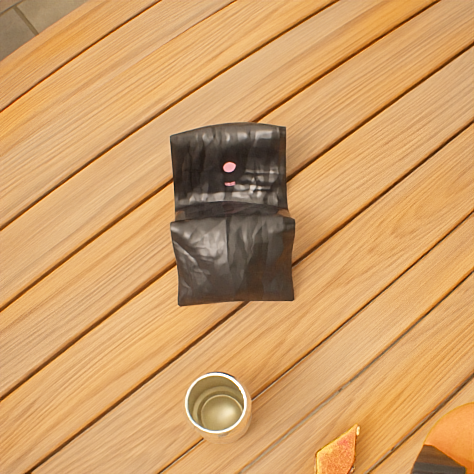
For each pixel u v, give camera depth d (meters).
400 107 0.846
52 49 1.229
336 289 0.760
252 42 0.875
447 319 0.752
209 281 0.714
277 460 0.693
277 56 0.868
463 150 0.828
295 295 0.756
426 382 0.726
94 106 0.835
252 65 0.862
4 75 1.207
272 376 0.724
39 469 0.679
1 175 0.798
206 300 0.735
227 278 0.711
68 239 0.771
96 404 0.707
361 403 0.717
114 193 0.793
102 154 0.822
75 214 0.782
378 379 0.726
